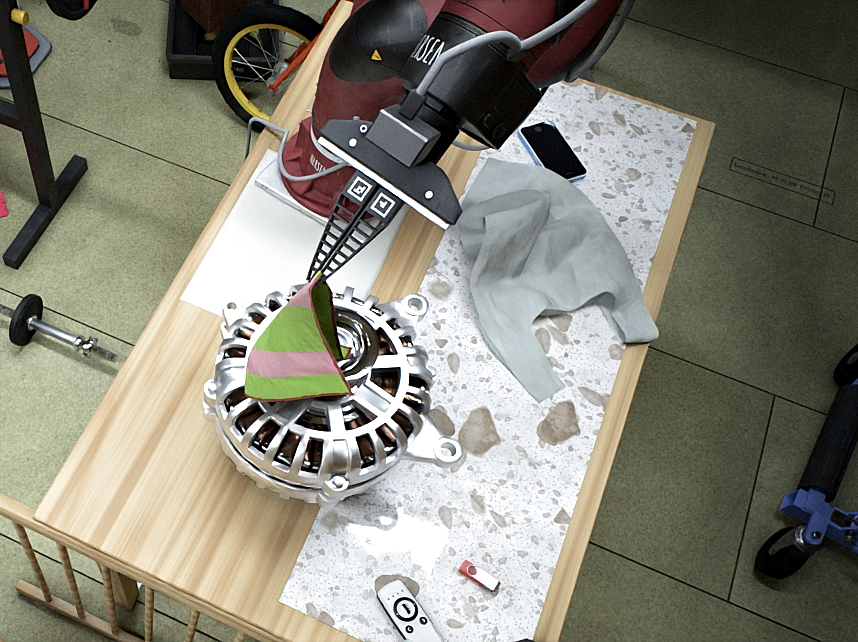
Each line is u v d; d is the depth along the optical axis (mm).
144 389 1115
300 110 1319
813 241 2124
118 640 1676
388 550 1026
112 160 2219
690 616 1732
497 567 1018
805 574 1770
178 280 1186
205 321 1159
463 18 554
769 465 1872
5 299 2039
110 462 1072
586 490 1060
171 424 1094
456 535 1034
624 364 1135
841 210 2165
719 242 2121
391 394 925
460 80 559
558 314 1166
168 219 2141
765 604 1743
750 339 2005
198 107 2297
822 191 2190
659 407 1929
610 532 1805
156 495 1054
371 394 901
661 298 1179
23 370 1959
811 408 1931
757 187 2194
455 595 1003
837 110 2306
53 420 1907
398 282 1187
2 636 1707
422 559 1021
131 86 2327
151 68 2356
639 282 1189
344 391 744
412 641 964
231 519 1041
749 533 1806
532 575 1014
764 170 2218
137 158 2222
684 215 1239
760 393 1946
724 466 1870
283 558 1021
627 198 1250
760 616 1738
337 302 945
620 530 1807
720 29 2432
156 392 1113
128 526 1037
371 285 1185
